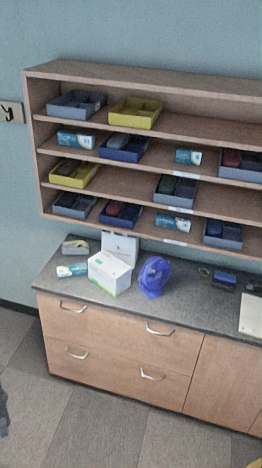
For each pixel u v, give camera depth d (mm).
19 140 1700
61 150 1349
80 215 1499
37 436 1872
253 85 1157
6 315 2547
